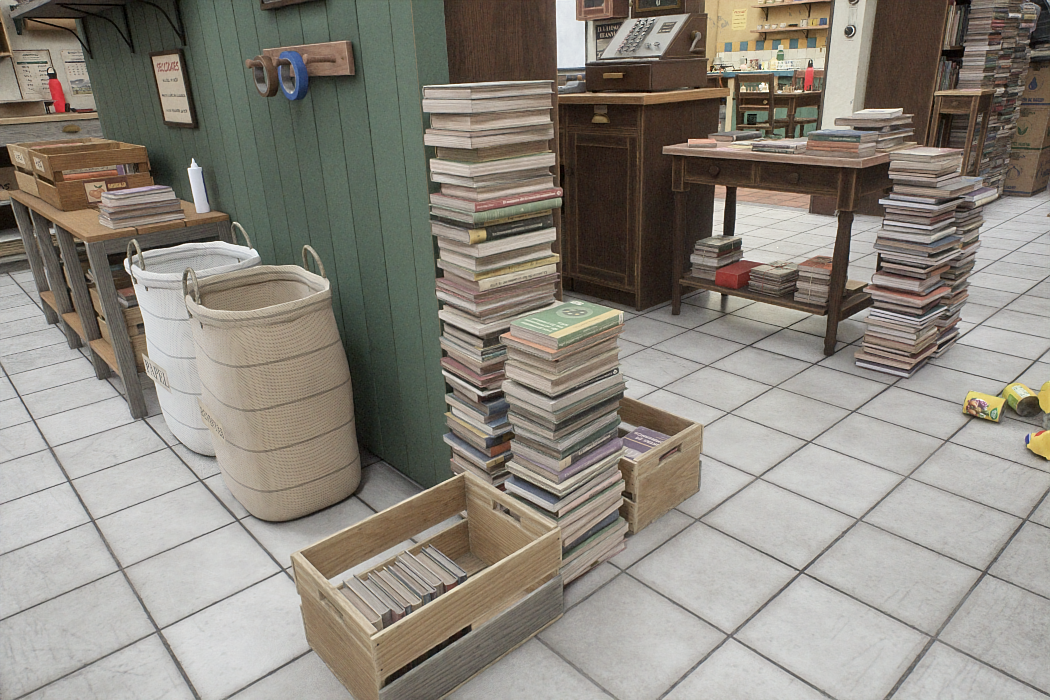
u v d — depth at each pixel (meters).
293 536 1.829
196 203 2.566
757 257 4.177
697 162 2.975
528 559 1.401
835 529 1.769
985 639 1.423
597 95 3.151
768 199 5.838
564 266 3.762
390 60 1.559
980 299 3.331
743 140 3.140
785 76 8.458
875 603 1.527
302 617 1.451
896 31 4.671
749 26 9.154
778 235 4.664
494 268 1.524
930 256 2.395
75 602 1.629
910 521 1.787
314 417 1.821
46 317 3.507
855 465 2.039
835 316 2.716
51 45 4.852
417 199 1.628
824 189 2.608
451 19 1.579
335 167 1.874
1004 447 2.098
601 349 1.514
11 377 2.903
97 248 2.288
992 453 2.070
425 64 1.507
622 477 1.748
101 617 1.580
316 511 1.930
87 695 1.380
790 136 6.844
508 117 1.448
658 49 3.194
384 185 1.719
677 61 3.215
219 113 2.358
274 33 1.921
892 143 2.683
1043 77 5.245
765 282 2.949
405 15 1.474
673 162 3.053
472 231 1.466
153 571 1.721
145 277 2.026
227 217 2.533
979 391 2.445
